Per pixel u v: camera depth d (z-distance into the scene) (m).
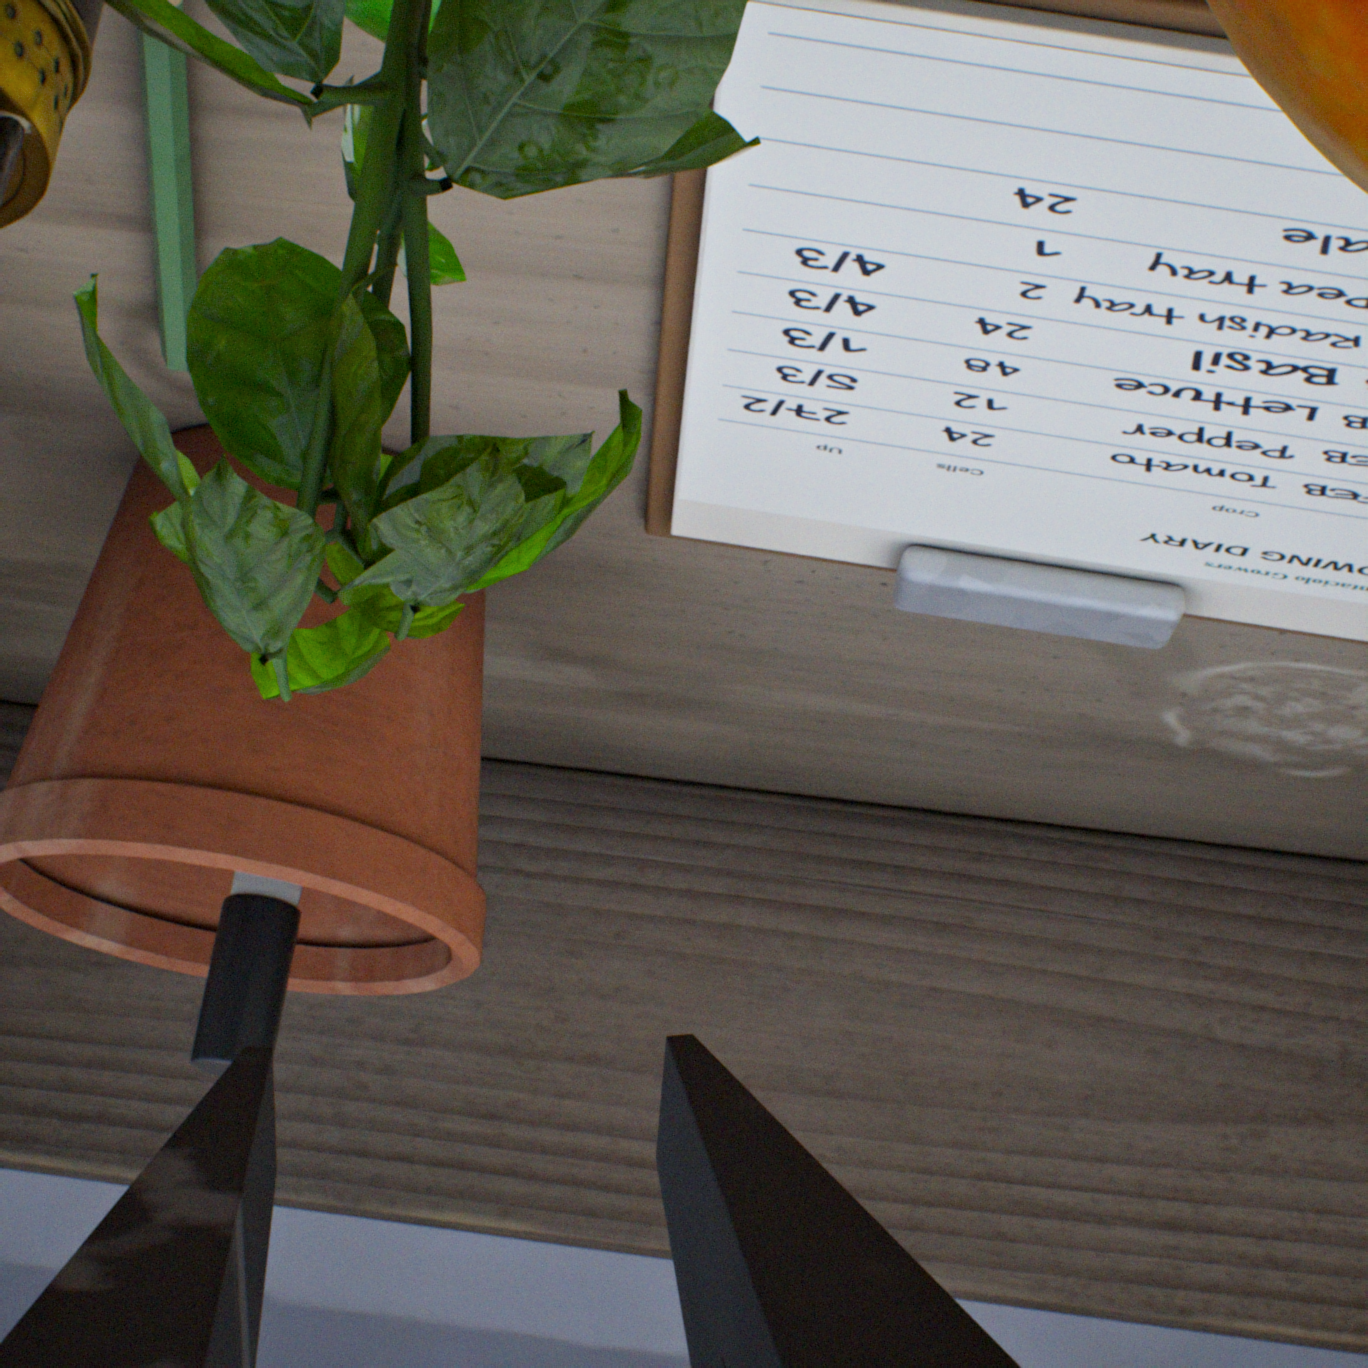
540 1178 0.817
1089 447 0.589
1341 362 0.540
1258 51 0.287
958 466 0.606
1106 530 0.625
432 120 0.253
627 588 0.719
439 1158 0.821
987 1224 0.804
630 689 0.788
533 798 0.854
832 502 0.633
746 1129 0.165
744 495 0.636
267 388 0.259
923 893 0.836
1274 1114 0.808
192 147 0.544
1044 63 0.462
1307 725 0.739
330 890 0.616
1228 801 0.802
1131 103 0.469
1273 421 0.566
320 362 0.259
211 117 0.532
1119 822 0.832
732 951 0.835
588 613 0.739
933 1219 0.806
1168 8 0.450
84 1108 0.834
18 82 0.422
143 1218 0.156
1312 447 0.574
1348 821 0.803
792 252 0.531
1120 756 0.781
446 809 0.645
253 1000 0.635
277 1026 0.641
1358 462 0.577
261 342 0.260
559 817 0.852
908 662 0.738
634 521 0.679
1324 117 0.284
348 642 0.269
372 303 0.262
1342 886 0.828
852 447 0.605
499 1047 0.830
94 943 0.695
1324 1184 0.801
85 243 0.587
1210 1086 0.812
